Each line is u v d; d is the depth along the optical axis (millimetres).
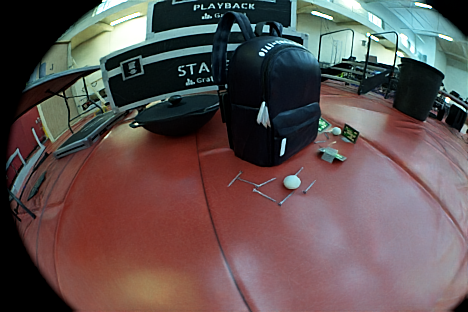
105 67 335
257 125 333
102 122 710
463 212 225
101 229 222
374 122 782
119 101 526
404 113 1211
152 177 382
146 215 283
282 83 279
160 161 441
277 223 291
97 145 559
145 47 373
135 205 300
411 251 197
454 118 1438
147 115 444
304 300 160
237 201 333
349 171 416
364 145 541
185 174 396
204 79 641
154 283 161
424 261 161
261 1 334
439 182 365
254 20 447
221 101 365
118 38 2232
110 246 196
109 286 111
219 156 462
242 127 355
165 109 478
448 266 108
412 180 381
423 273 136
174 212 299
